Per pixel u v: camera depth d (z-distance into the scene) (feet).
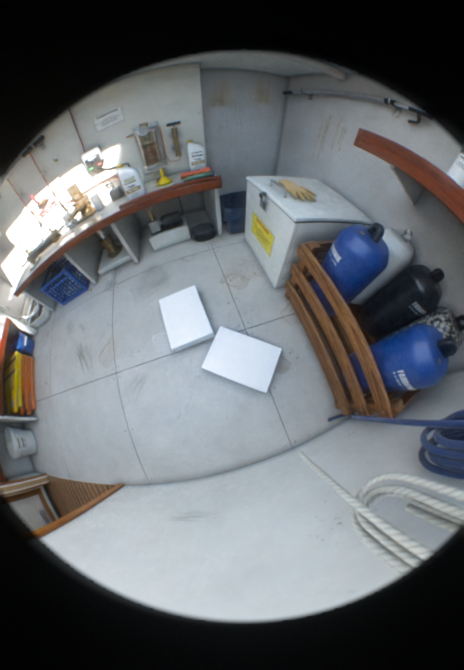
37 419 1.713
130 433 2.040
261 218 2.288
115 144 1.053
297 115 1.300
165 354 2.512
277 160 2.879
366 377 1.443
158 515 0.954
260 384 2.219
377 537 0.168
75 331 2.575
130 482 1.712
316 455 1.602
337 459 1.308
